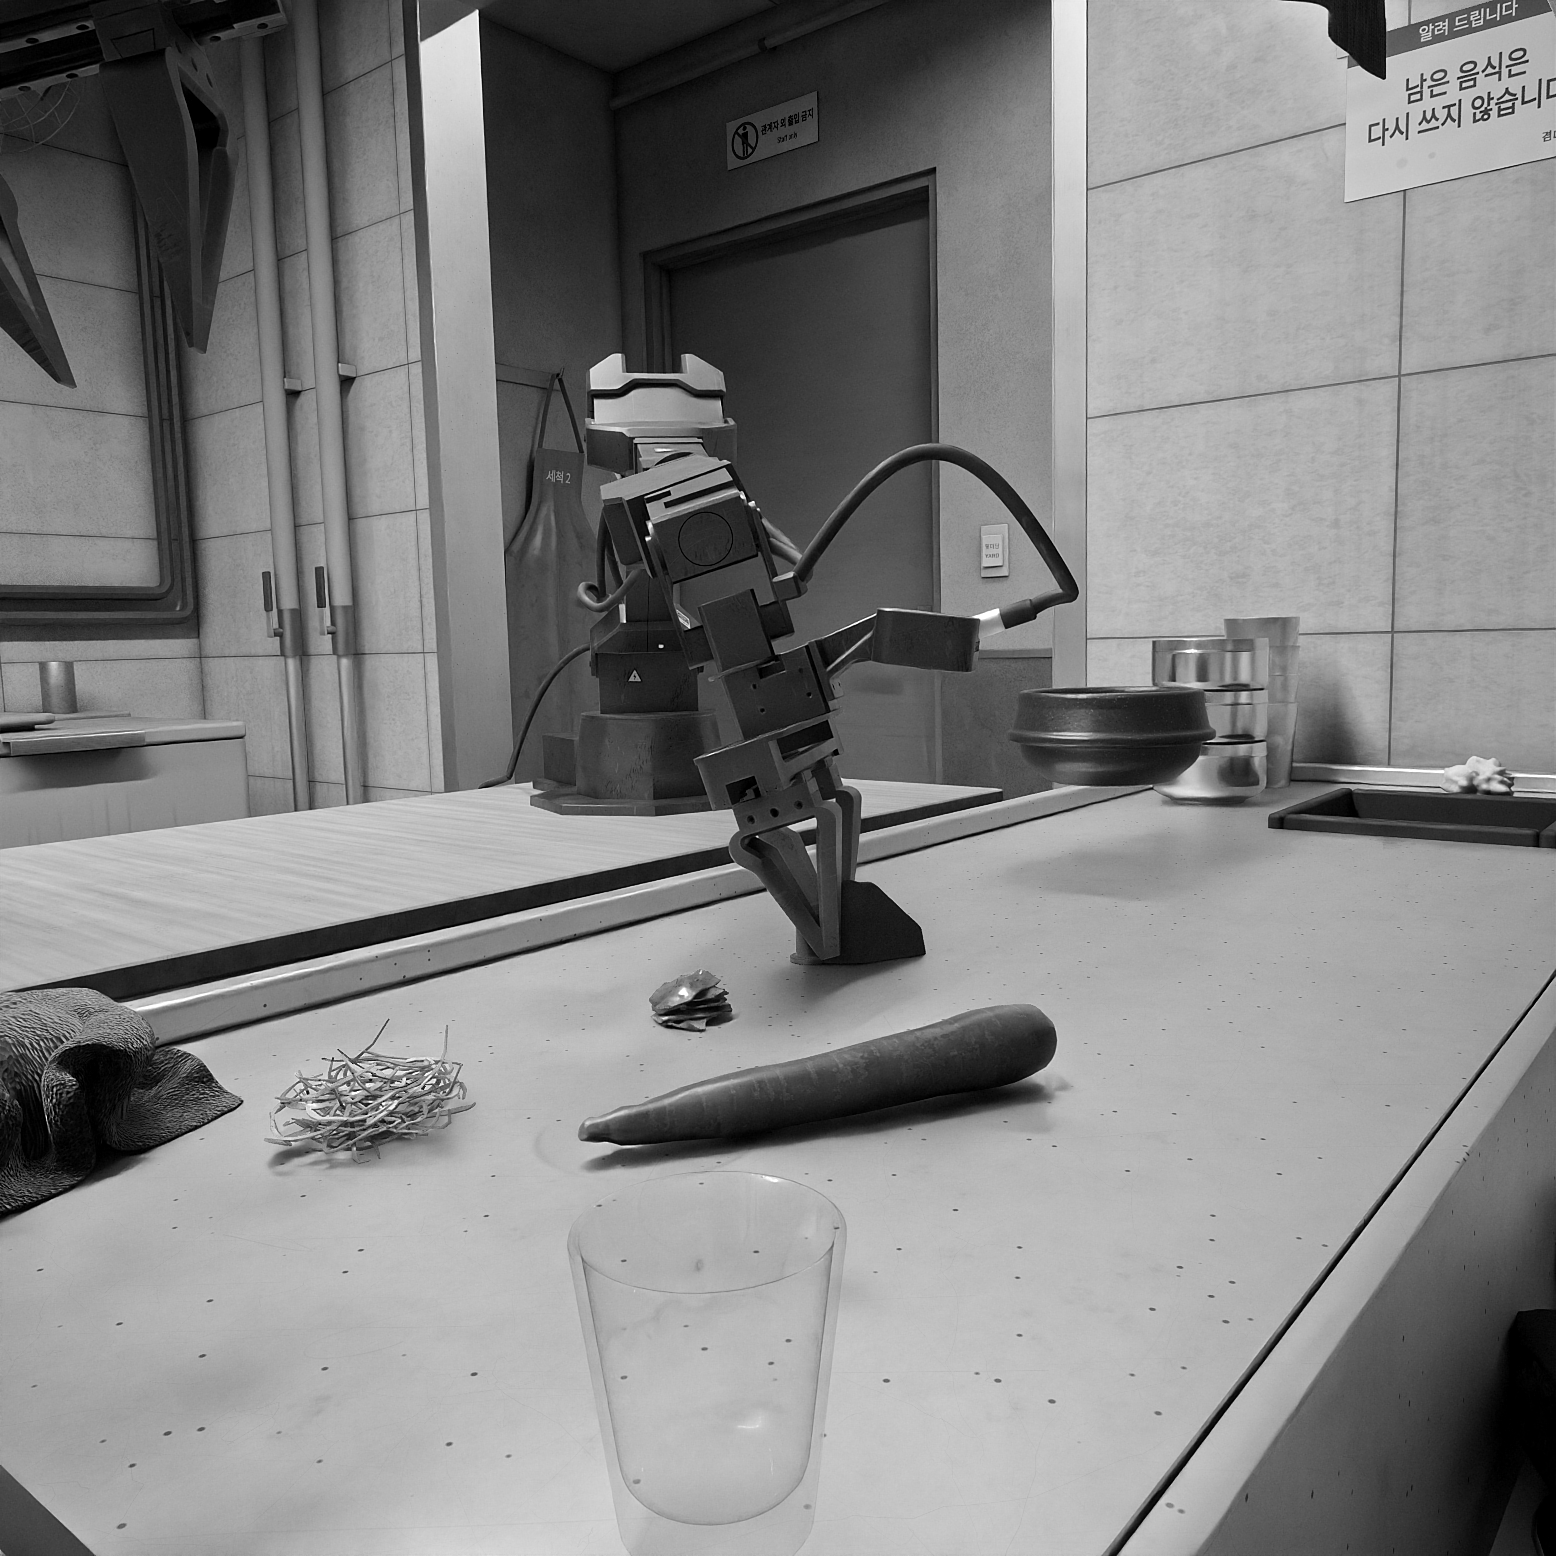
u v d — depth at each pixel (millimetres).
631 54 3524
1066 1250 337
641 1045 517
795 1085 417
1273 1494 256
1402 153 1247
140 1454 261
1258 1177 378
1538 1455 421
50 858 941
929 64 3019
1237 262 1355
